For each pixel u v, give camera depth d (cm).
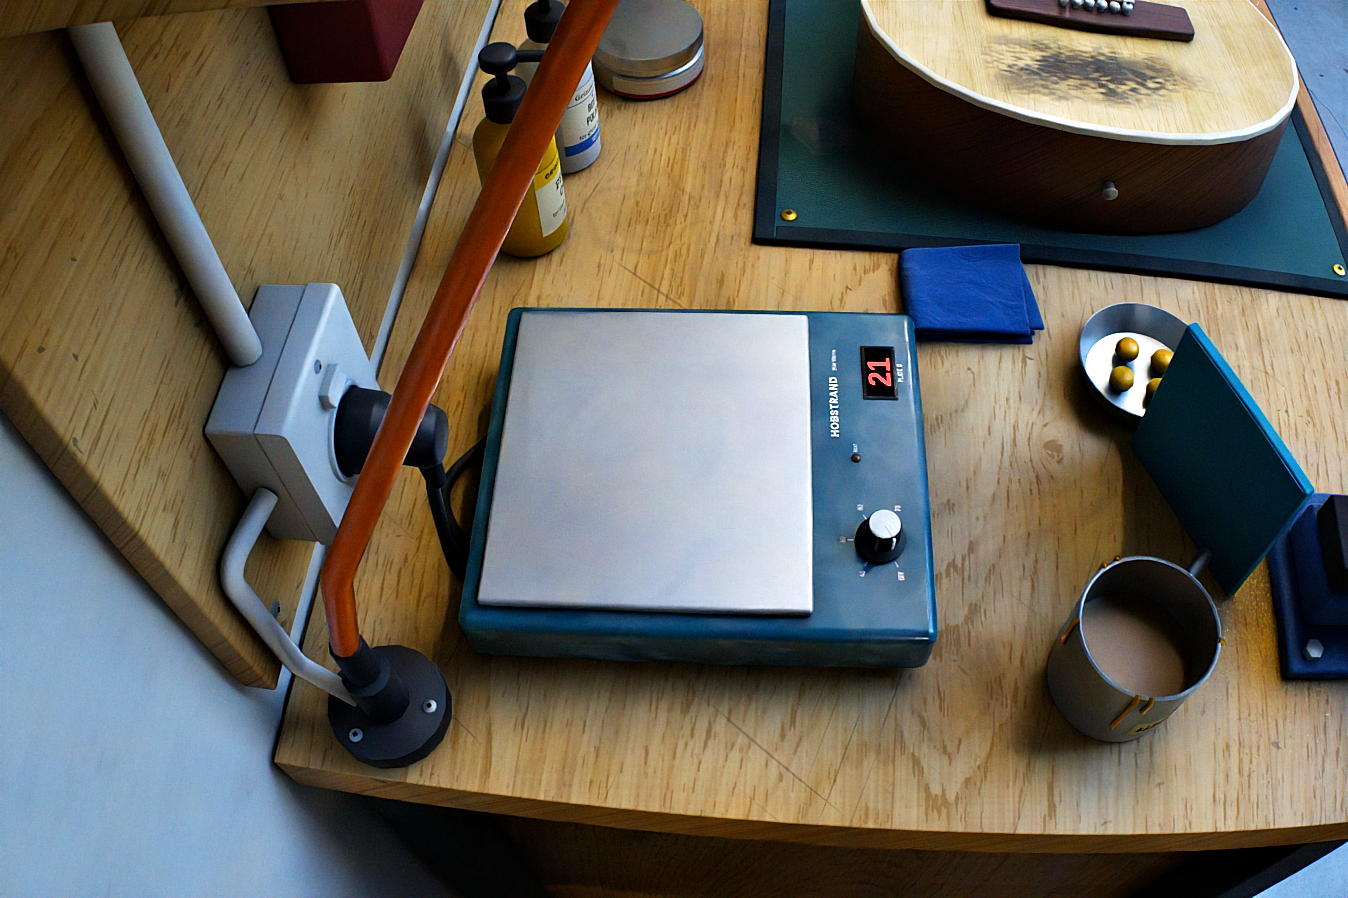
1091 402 60.8
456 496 60.0
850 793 50.0
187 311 39.1
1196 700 50.8
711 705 52.8
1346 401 59.6
